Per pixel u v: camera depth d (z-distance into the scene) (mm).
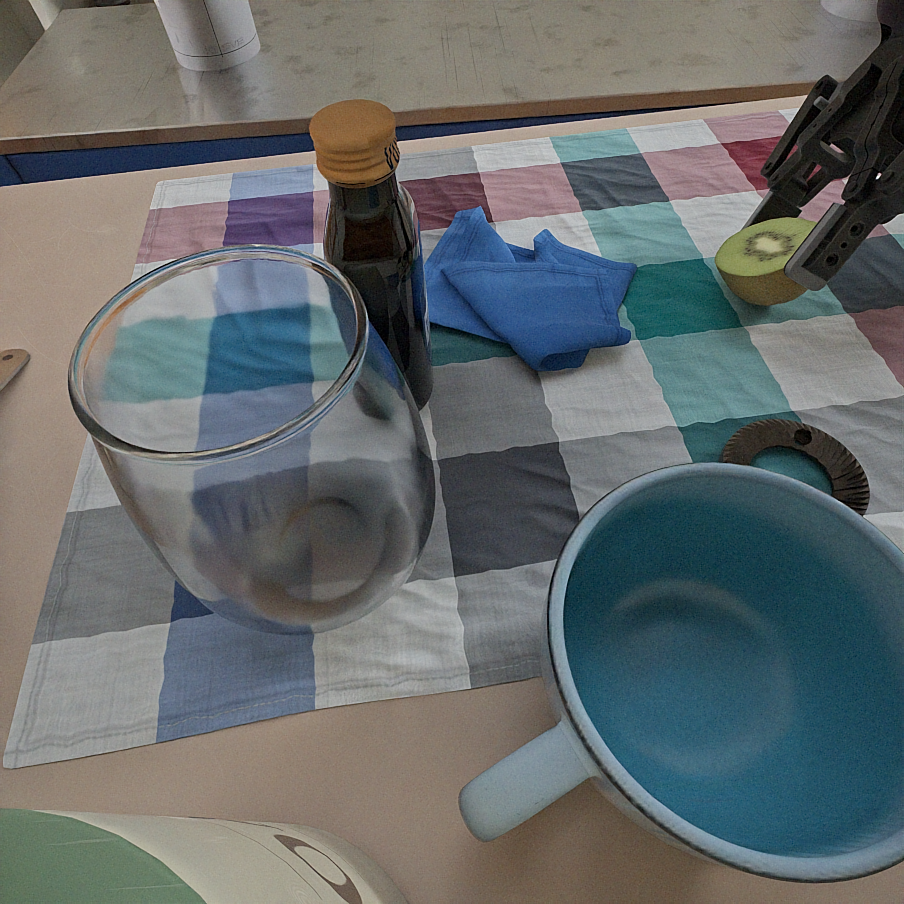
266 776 217
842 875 133
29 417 320
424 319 266
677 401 306
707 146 439
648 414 302
